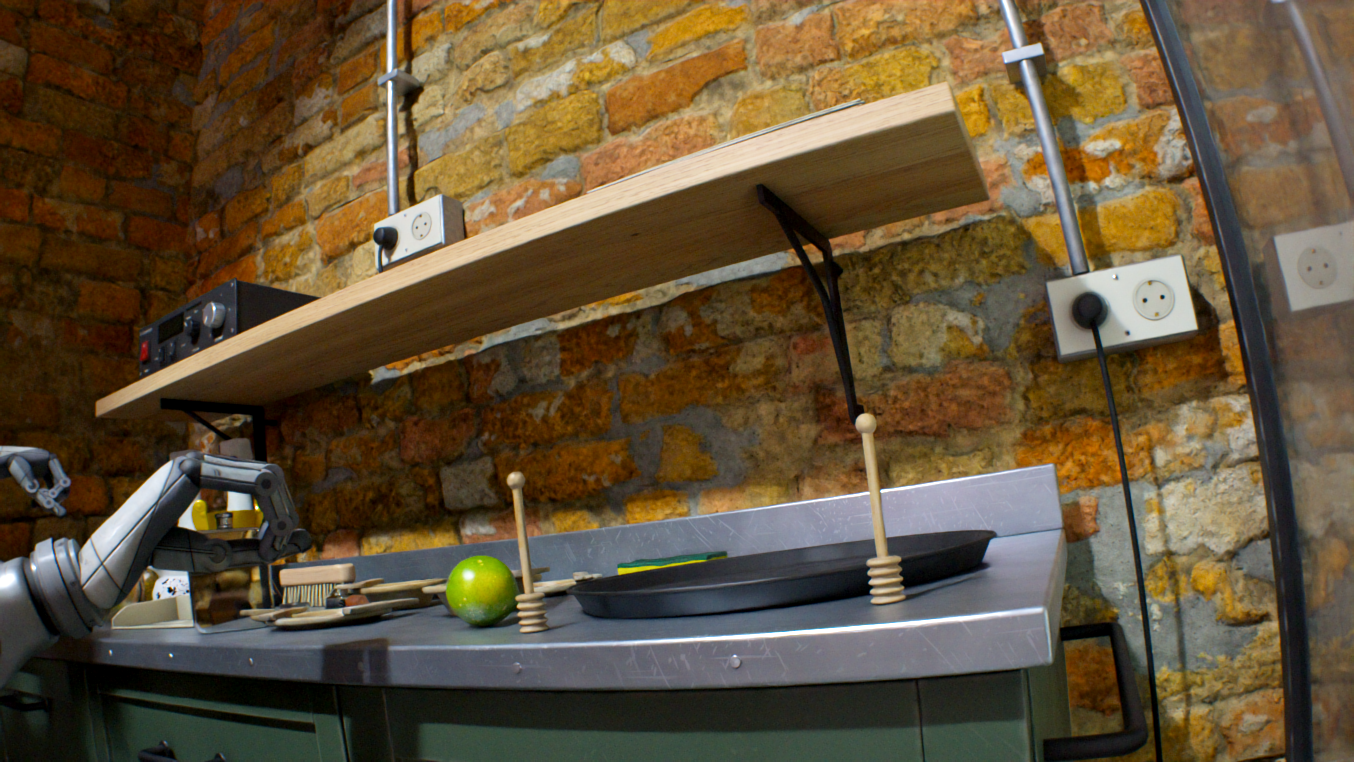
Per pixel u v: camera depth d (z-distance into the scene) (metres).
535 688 0.483
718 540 0.986
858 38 0.984
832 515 0.923
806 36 1.021
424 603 0.923
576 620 0.596
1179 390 0.804
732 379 1.049
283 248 1.509
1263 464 0.697
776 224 0.885
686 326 1.078
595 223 0.817
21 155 1.324
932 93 0.654
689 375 1.077
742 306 1.042
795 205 0.834
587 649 0.466
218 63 1.716
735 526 0.977
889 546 0.790
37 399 1.332
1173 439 0.805
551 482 1.166
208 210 1.677
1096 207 0.852
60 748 0.889
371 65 1.425
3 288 1.274
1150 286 0.769
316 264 1.472
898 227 0.958
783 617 0.465
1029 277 0.889
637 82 1.137
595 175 1.164
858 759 0.410
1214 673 0.768
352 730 0.587
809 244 1.012
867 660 0.392
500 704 0.519
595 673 0.463
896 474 0.950
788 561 0.838
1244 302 0.699
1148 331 0.769
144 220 1.595
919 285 0.940
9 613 0.387
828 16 1.016
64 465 1.366
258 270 1.555
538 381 1.189
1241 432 0.764
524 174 1.234
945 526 0.863
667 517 1.081
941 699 0.392
